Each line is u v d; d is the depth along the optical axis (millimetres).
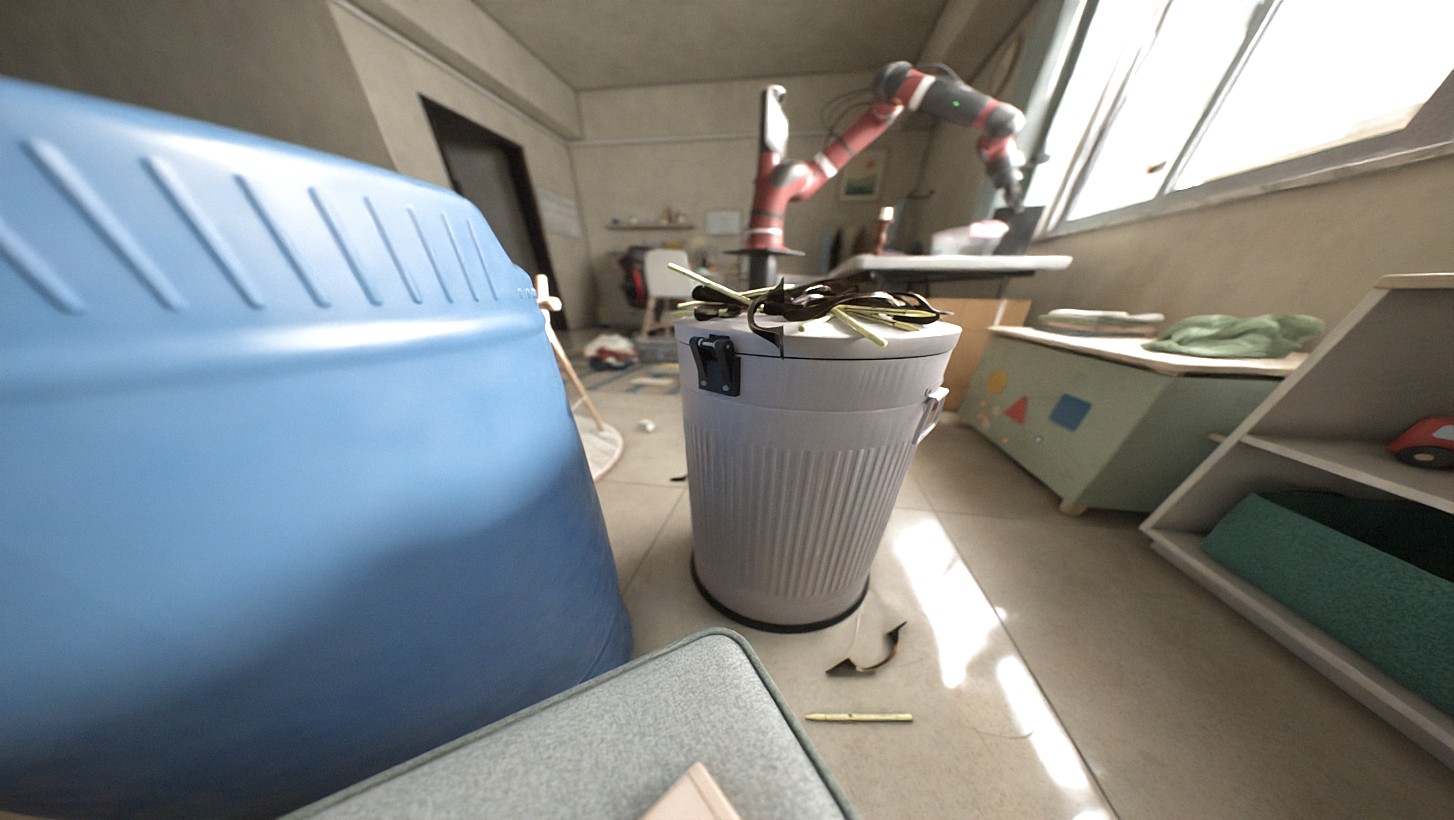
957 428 1315
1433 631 396
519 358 213
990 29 2066
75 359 93
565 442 271
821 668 473
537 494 236
